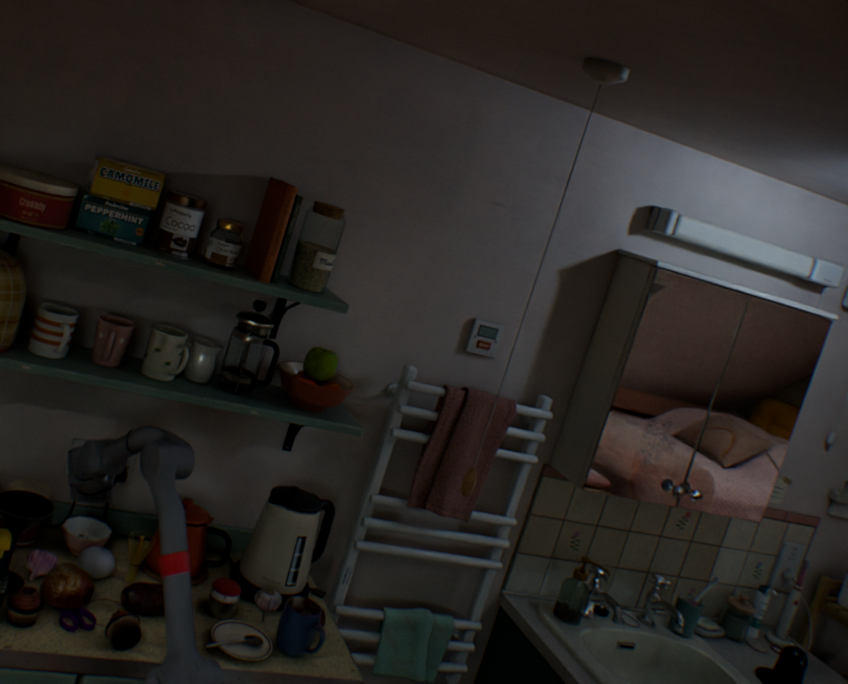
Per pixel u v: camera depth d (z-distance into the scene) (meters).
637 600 2.599
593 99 2.059
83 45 1.874
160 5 1.907
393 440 2.179
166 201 1.895
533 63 1.823
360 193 2.121
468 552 2.395
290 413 1.956
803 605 2.820
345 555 2.208
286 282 1.998
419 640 2.248
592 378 2.345
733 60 1.283
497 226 2.249
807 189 2.505
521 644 2.325
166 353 1.893
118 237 1.854
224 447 2.128
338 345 2.173
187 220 1.869
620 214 2.355
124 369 1.907
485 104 2.180
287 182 2.061
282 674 1.726
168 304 2.026
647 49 1.381
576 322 2.372
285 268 2.096
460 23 1.636
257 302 1.977
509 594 2.444
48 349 1.819
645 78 1.618
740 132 1.889
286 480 2.193
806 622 2.786
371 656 2.252
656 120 2.084
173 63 1.936
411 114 2.125
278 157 2.044
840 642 2.902
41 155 1.886
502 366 2.326
